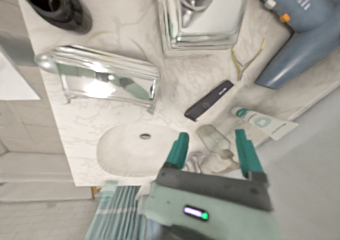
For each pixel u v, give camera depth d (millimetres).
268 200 67
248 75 258
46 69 170
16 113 1023
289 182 228
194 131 360
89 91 146
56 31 170
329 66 206
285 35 215
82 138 317
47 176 1159
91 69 130
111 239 847
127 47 194
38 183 1509
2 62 237
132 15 169
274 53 234
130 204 1099
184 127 342
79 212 1415
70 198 1480
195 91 267
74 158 369
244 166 97
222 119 341
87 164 400
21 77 260
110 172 470
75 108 255
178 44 132
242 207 68
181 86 254
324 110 210
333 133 193
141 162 592
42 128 1163
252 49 223
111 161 501
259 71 256
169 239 65
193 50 146
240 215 65
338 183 175
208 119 334
